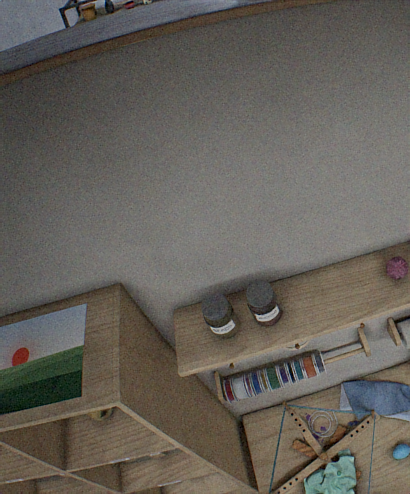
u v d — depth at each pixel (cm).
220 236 99.4
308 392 181.5
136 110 69.9
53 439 90.9
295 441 165.9
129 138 72.9
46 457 84.5
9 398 71.4
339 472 152.8
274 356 148.3
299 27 72.6
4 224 70.8
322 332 108.5
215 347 103.4
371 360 181.2
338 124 91.0
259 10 66.4
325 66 80.2
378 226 119.9
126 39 59.8
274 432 170.0
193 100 73.7
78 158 70.4
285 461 161.7
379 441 169.8
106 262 89.8
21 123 60.5
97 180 75.4
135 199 82.4
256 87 77.4
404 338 155.0
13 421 68.2
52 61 56.0
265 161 90.0
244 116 80.6
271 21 69.8
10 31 275.2
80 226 80.3
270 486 145.4
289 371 142.7
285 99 81.8
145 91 68.4
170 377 111.2
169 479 121.5
